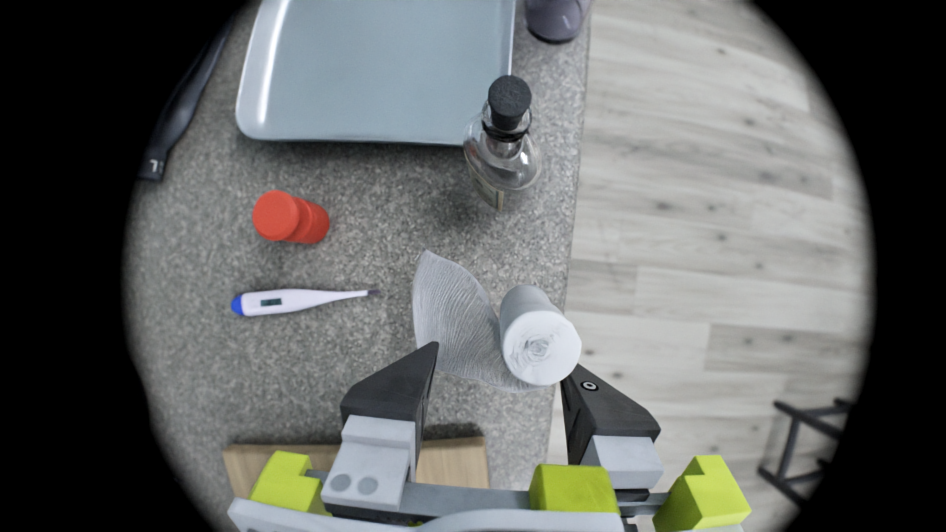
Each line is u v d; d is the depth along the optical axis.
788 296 1.195
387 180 0.243
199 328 0.244
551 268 0.250
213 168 0.238
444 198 0.245
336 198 0.242
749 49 1.137
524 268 0.249
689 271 1.178
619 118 1.141
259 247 0.243
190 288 0.242
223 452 0.236
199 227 0.240
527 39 0.240
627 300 1.177
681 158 1.154
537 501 0.088
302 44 0.232
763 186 1.168
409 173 0.243
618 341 1.184
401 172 0.243
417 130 0.238
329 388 0.250
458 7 0.234
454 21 0.234
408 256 0.246
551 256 0.249
